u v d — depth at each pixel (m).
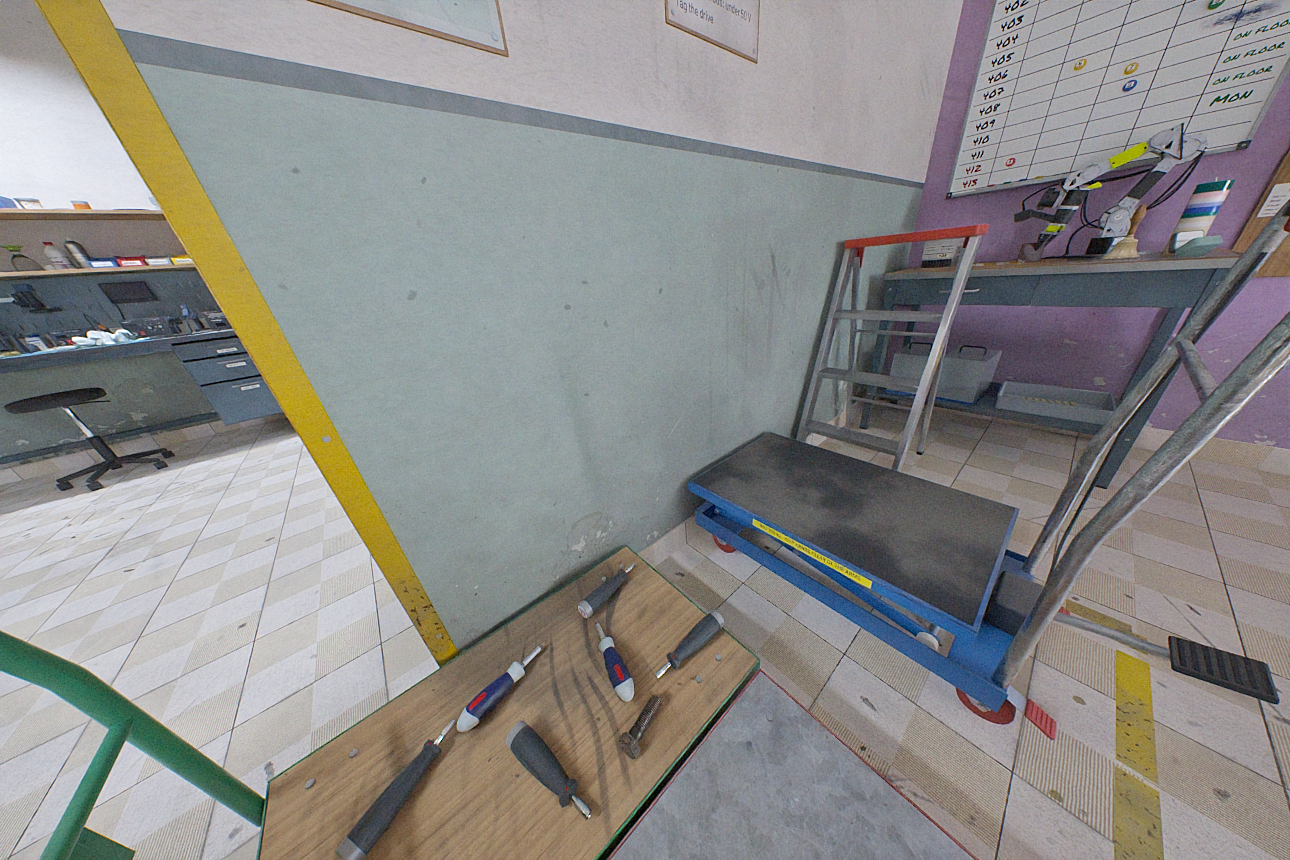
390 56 0.463
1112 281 1.144
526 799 0.541
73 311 2.306
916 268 1.693
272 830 0.536
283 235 0.446
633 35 0.654
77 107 2.137
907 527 0.855
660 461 1.047
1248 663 0.561
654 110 0.722
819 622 0.945
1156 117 1.238
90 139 2.191
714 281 0.980
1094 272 1.165
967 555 0.764
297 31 0.409
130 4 0.342
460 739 0.621
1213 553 1.026
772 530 0.911
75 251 2.195
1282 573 0.951
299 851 0.512
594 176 0.681
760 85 0.887
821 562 0.826
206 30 0.372
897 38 1.231
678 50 0.719
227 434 2.836
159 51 0.358
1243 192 1.177
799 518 0.919
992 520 0.850
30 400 1.972
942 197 1.726
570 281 0.709
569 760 0.580
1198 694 0.729
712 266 0.958
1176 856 0.547
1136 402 0.649
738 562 1.157
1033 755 0.667
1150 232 1.333
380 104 0.469
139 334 2.350
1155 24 1.184
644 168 0.745
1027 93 1.425
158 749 0.462
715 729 0.600
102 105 0.346
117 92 0.349
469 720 0.617
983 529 0.827
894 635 0.762
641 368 0.896
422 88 0.491
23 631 1.170
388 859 0.497
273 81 0.408
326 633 1.055
